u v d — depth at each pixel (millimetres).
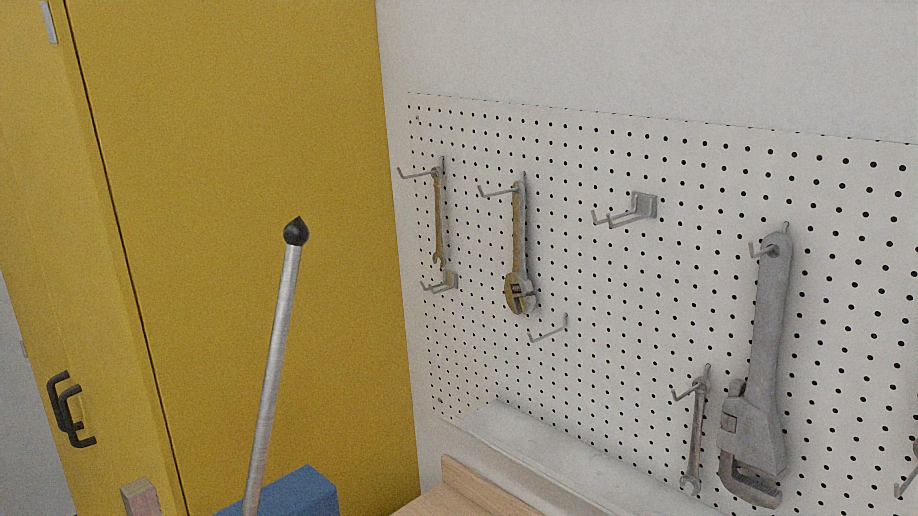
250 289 1171
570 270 1028
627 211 924
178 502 1172
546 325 1097
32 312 1636
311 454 1338
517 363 1174
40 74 1010
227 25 1046
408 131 1244
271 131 1132
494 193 1003
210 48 1036
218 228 1108
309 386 1299
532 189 1037
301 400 1294
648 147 874
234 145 1095
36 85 1043
